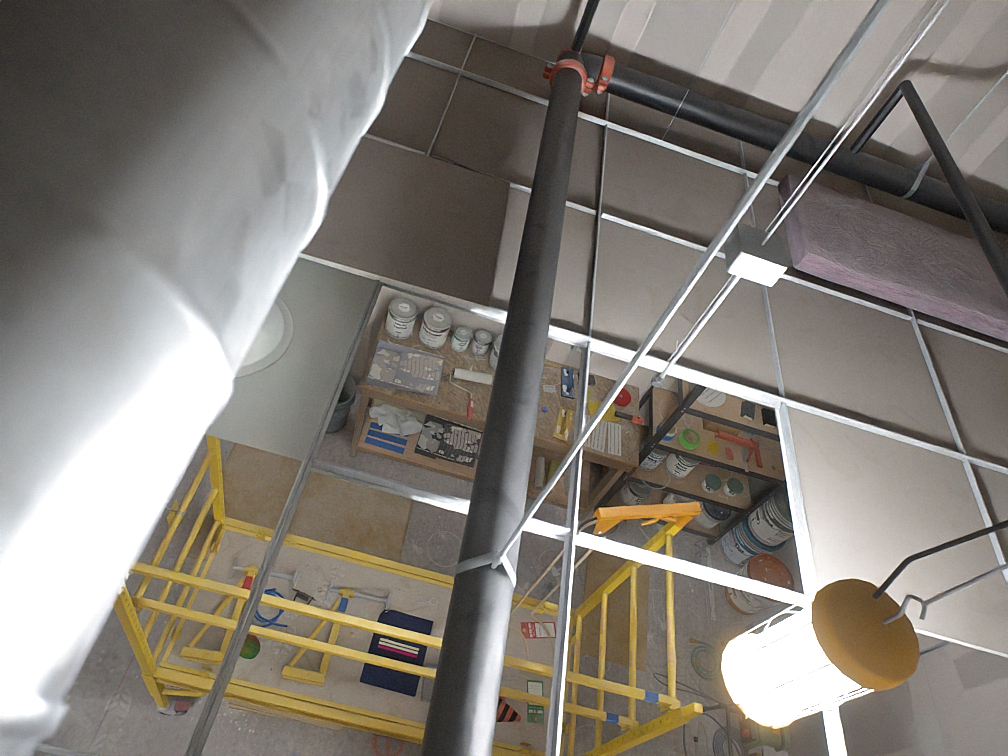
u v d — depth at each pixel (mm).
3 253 155
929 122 2362
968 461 2038
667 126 2856
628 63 2875
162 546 2435
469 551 1273
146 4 212
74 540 168
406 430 4504
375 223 1932
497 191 2189
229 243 228
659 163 2649
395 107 2383
